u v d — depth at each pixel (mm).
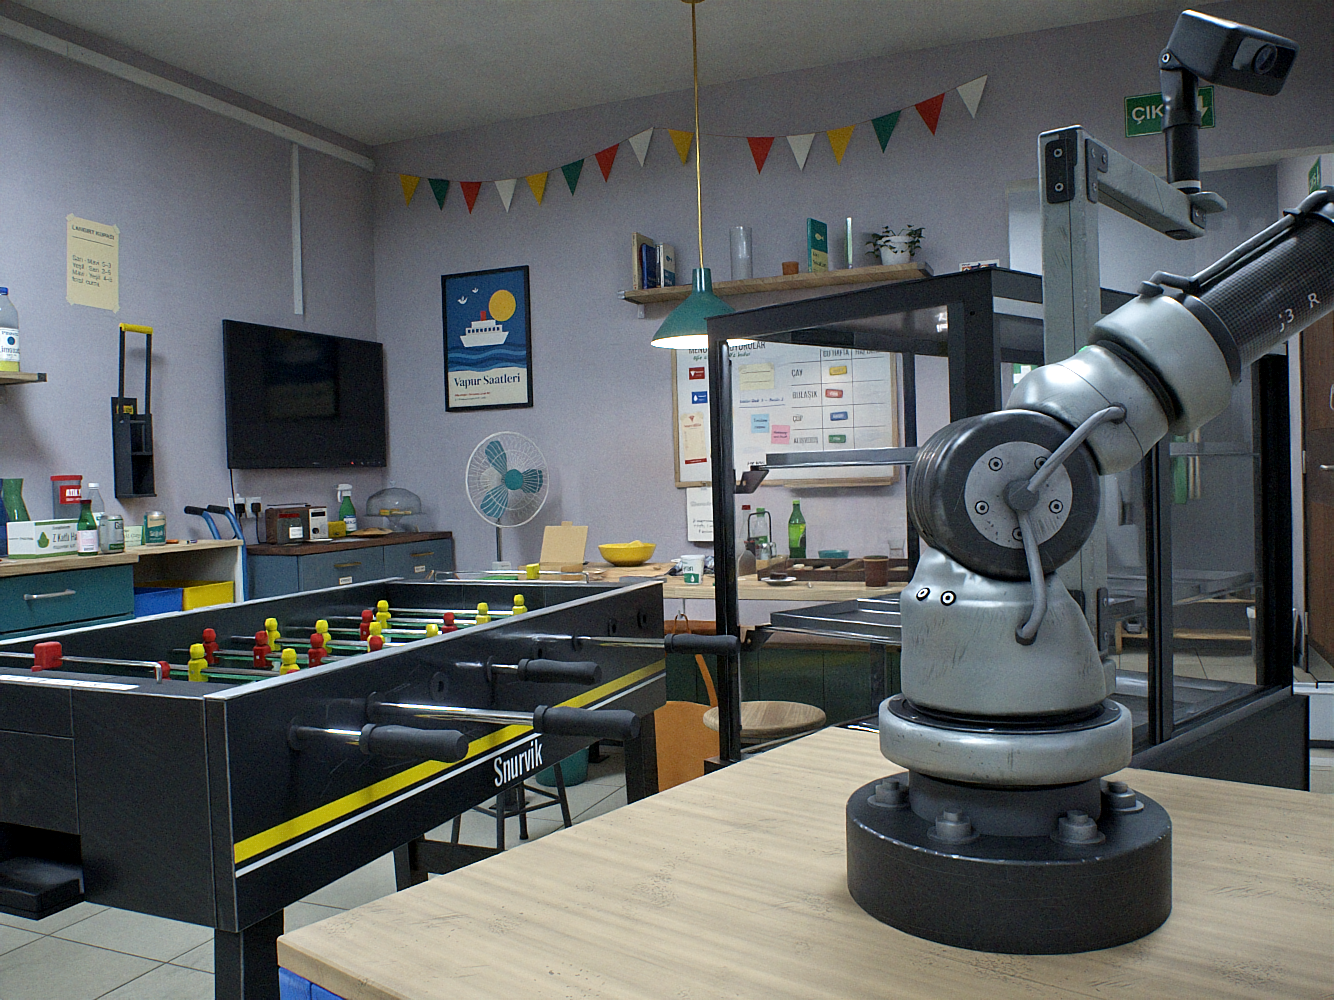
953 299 1543
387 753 1177
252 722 1177
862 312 1666
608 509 4731
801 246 4361
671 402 4601
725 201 4479
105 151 3769
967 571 547
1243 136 3730
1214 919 531
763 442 4437
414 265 5083
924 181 4164
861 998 468
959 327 1537
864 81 4240
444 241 5014
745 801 758
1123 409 536
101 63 3727
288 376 4507
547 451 4839
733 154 4459
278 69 4143
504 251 4892
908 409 2297
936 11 3799
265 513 4308
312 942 541
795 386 4377
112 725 1208
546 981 493
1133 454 547
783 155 4377
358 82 4319
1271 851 620
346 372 4851
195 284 4148
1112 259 6224
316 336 4670
